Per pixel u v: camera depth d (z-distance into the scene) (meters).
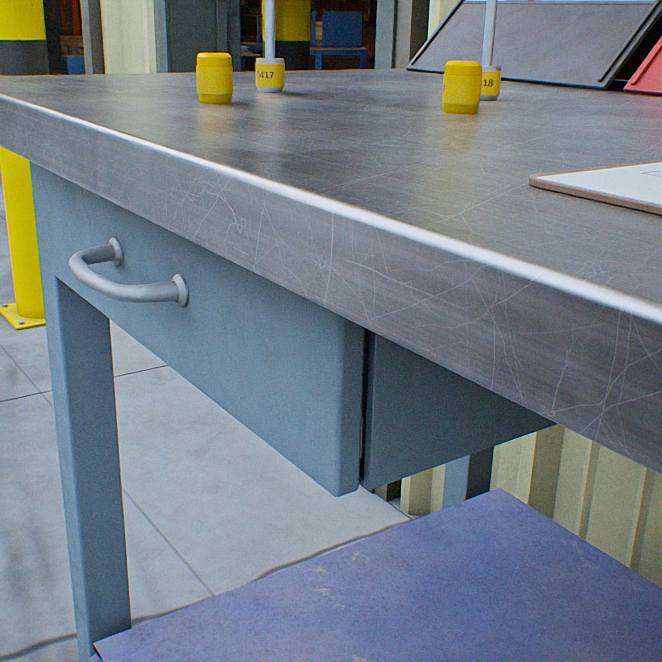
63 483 0.900
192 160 0.367
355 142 0.417
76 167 0.494
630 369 0.195
